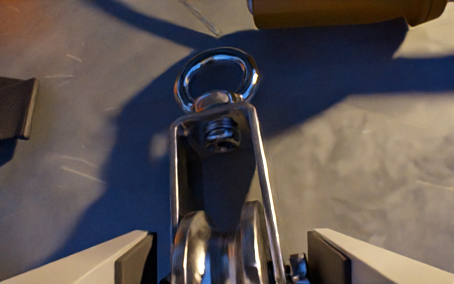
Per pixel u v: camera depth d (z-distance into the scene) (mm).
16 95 161
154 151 139
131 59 158
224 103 112
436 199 105
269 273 85
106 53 163
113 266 68
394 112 117
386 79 122
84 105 157
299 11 120
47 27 182
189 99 125
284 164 122
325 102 126
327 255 77
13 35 189
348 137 119
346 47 130
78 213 139
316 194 116
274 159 124
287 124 127
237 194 124
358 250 70
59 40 176
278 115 129
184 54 150
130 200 135
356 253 67
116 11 171
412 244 103
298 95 129
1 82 168
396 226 106
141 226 130
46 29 182
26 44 183
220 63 136
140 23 164
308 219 114
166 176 134
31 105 157
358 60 127
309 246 96
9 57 183
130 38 162
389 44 126
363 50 128
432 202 105
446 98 114
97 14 174
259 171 92
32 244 141
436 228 103
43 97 166
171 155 103
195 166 120
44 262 136
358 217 110
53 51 175
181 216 95
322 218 113
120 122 148
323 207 114
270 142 126
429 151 110
